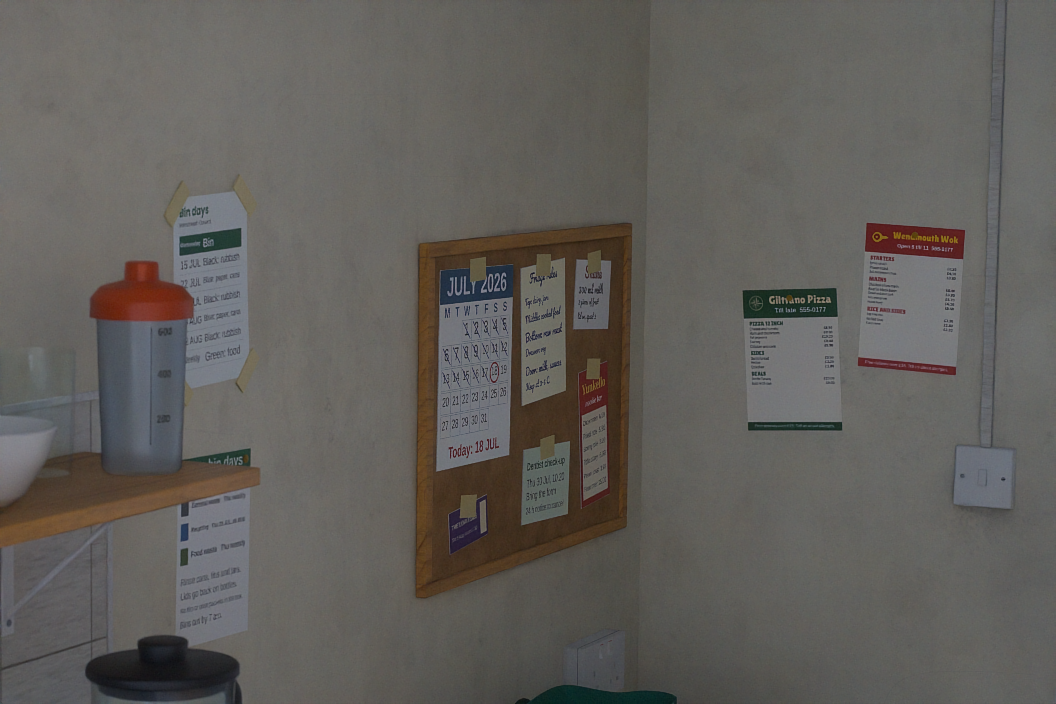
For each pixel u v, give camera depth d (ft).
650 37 12.885
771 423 12.773
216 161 9.454
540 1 11.763
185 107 9.254
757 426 12.805
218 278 9.510
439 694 11.274
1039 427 12.189
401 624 10.927
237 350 9.649
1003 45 12.069
